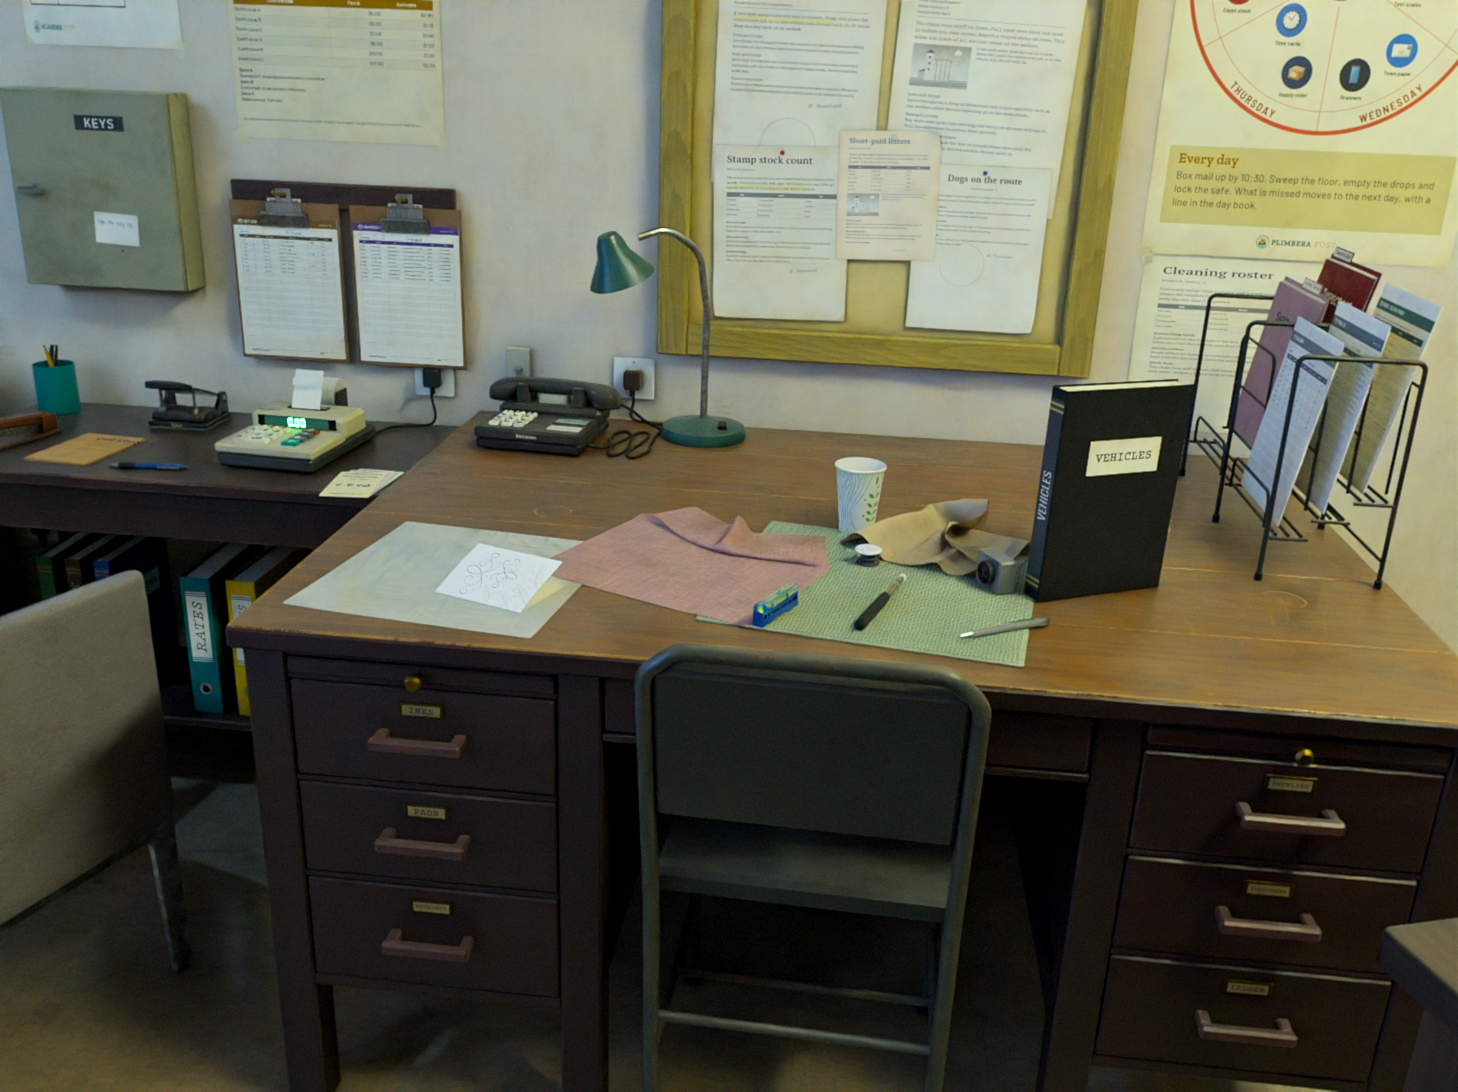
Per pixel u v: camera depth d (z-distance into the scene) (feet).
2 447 8.039
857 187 8.105
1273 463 6.568
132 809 6.623
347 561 6.142
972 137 7.940
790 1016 7.051
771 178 8.152
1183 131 7.850
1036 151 7.927
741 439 8.291
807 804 5.163
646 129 8.204
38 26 8.404
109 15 8.328
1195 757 5.176
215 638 8.492
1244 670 5.350
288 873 5.866
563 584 5.964
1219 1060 5.648
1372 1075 5.593
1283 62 7.659
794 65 7.918
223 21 8.269
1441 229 7.875
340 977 6.042
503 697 5.442
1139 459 5.879
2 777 5.871
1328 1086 5.638
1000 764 5.319
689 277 8.441
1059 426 5.671
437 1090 6.462
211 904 7.798
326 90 8.335
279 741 5.633
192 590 8.380
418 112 8.319
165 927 7.089
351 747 5.602
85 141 8.335
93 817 6.396
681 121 8.037
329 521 7.671
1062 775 5.275
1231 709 5.050
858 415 8.675
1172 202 7.994
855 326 8.429
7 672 5.813
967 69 7.813
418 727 5.530
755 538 6.602
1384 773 5.108
